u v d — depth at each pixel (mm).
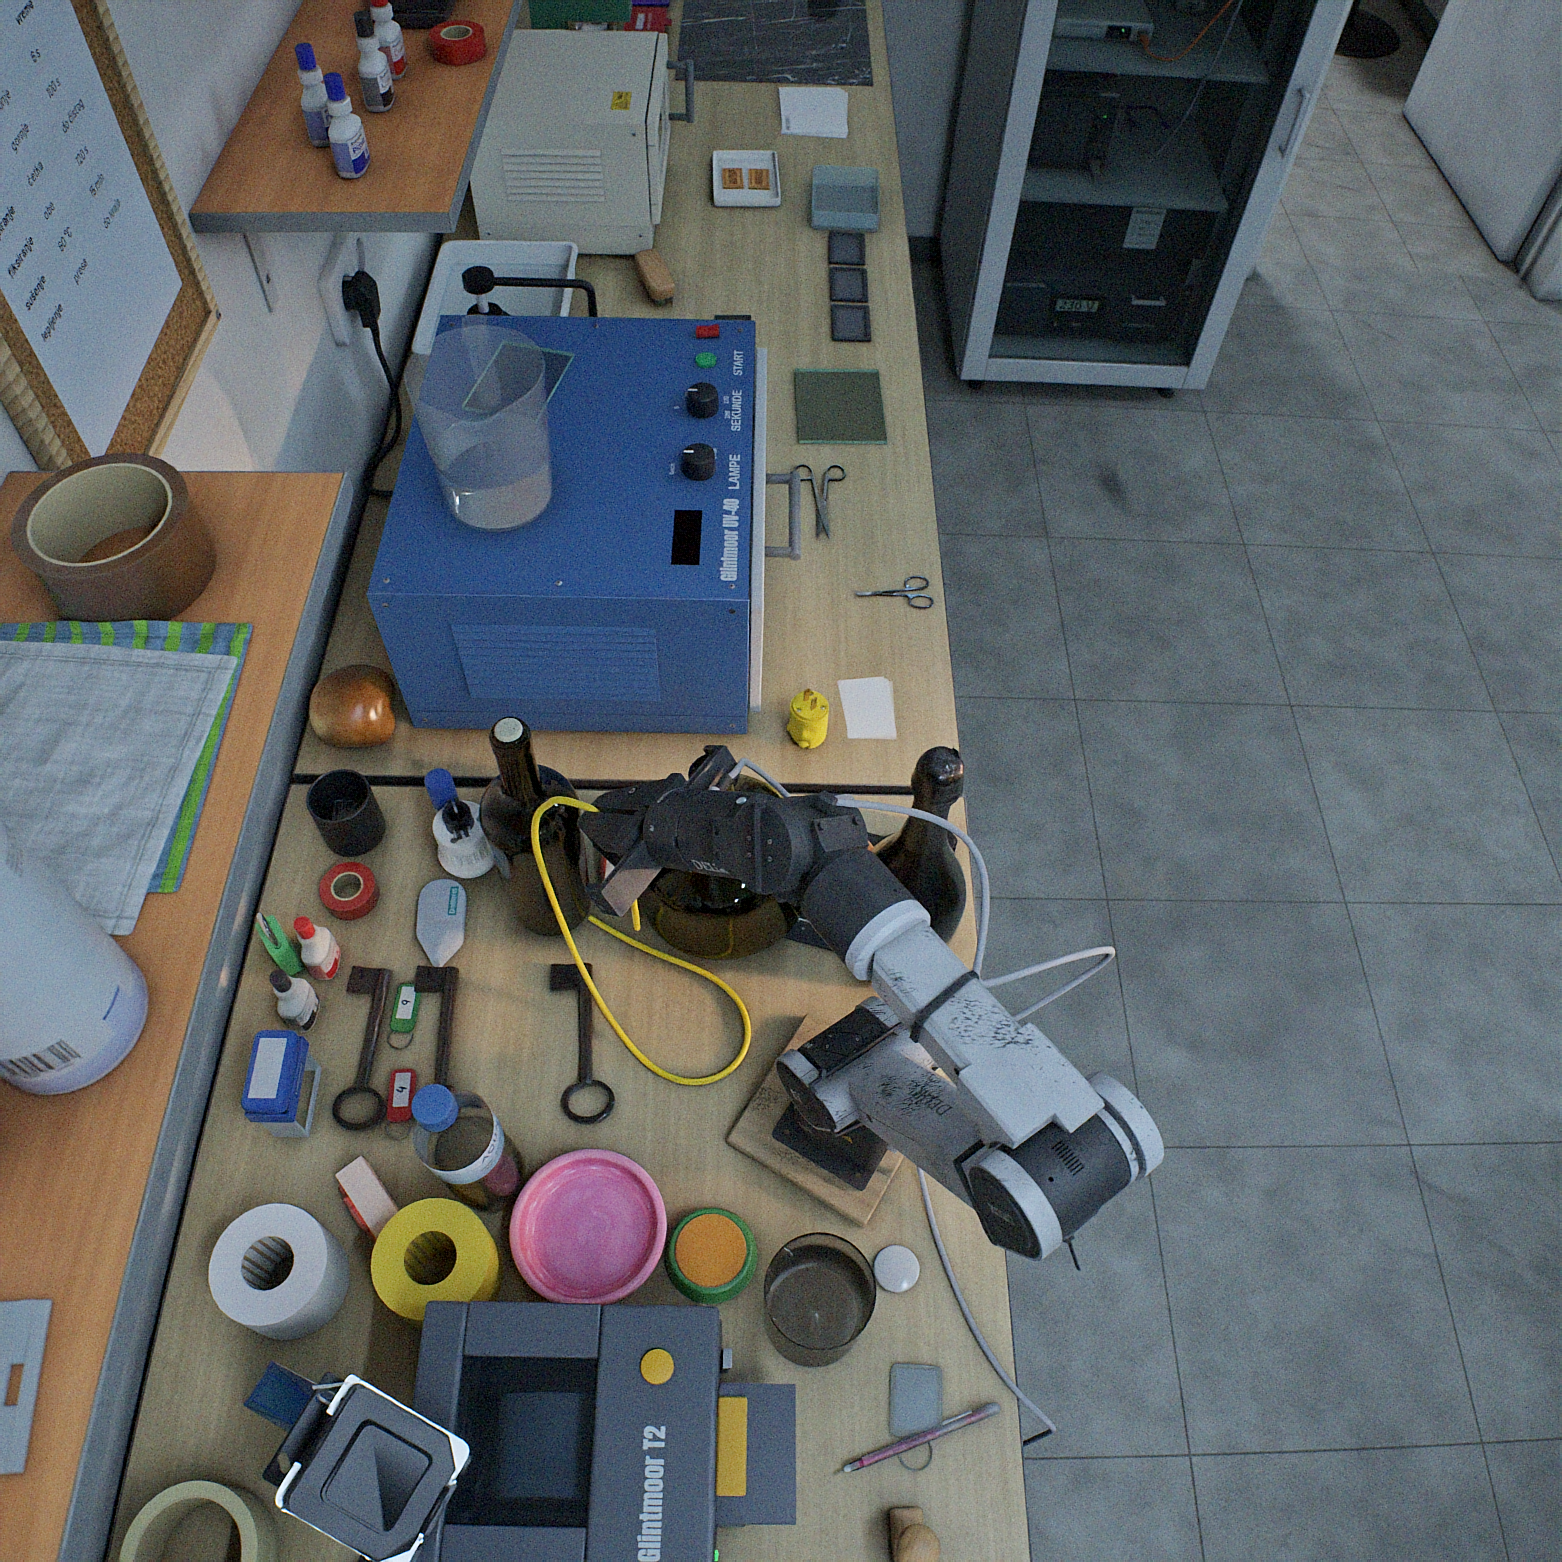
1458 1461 1702
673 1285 965
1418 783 2364
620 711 1219
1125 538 2700
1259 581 2645
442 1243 953
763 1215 998
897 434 1524
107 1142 516
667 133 1752
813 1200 1006
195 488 735
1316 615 2597
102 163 810
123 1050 533
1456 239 3447
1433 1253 1867
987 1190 656
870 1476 894
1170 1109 1986
